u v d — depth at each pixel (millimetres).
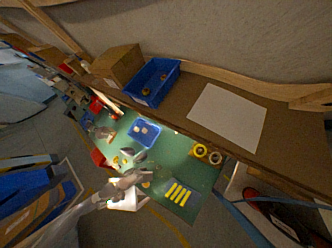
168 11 224
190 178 688
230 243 910
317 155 179
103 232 1172
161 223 1077
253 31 183
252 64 228
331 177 167
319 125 199
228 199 454
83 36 530
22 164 1628
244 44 203
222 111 267
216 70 290
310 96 204
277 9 163
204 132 255
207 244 930
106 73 314
